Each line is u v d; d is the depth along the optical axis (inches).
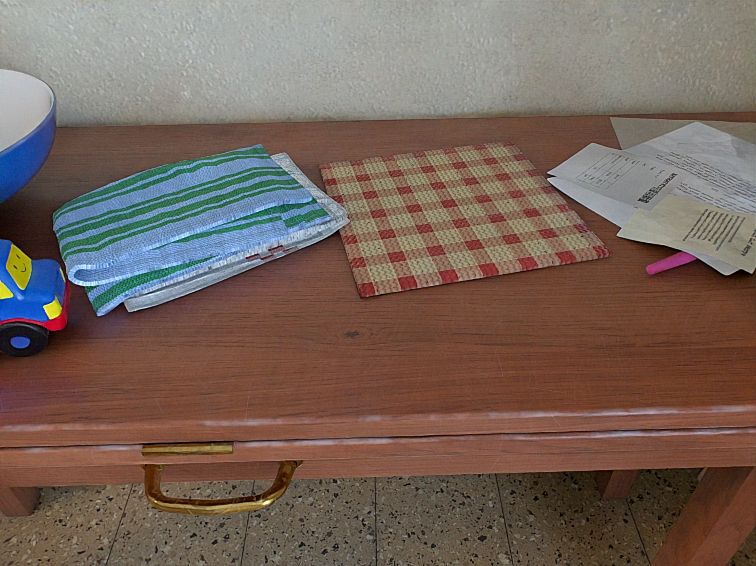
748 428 15.91
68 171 25.30
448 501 46.70
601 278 19.32
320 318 18.03
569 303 18.41
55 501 47.15
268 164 23.09
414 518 45.65
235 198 20.79
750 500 24.99
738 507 25.33
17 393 15.93
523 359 16.63
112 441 15.47
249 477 19.46
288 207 20.96
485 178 24.00
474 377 16.14
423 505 46.47
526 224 21.43
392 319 17.96
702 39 28.07
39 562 43.42
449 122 28.52
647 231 21.16
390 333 17.50
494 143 26.35
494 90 29.42
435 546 43.94
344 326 17.75
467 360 16.63
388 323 17.82
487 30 27.57
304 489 47.67
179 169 21.92
